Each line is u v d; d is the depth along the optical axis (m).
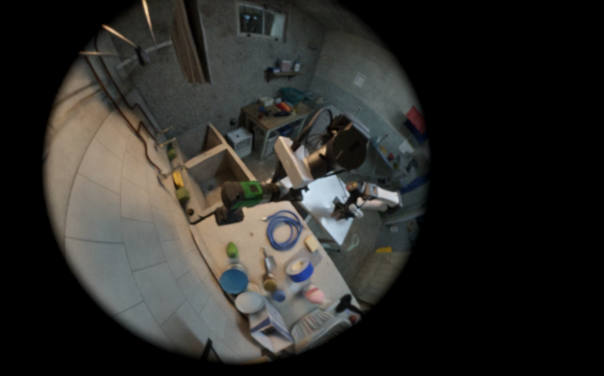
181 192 0.654
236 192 0.190
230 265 0.429
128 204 0.229
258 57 0.885
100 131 0.178
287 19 0.492
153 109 0.798
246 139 1.545
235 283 0.324
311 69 1.318
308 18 0.442
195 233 0.512
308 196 0.585
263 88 1.313
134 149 0.381
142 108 0.613
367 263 0.581
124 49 0.248
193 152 1.299
